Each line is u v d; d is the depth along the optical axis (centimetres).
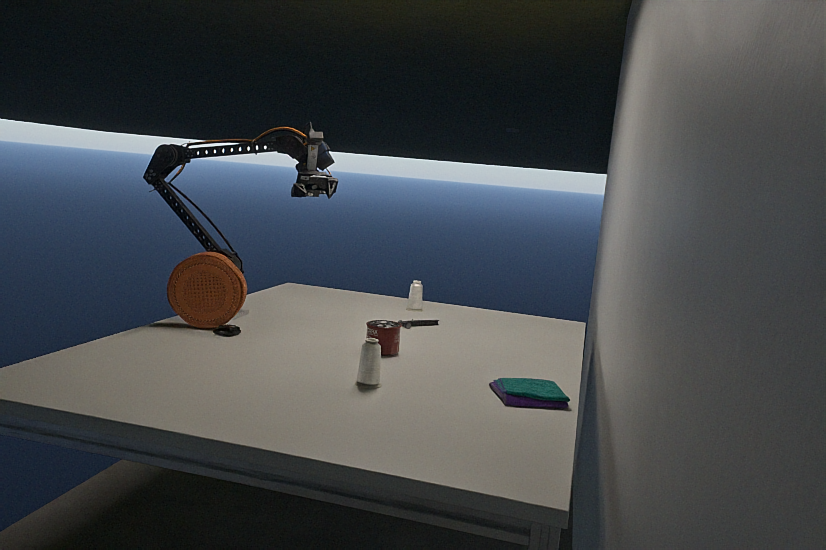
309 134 202.6
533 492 116.0
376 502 120.4
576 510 245.3
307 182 209.3
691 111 85.5
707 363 58.7
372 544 235.5
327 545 232.5
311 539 235.4
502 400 162.2
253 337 200.4
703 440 56.9
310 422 138.3
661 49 135.4
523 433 142.7
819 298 34.9
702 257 66.6
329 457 122.6
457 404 157.1
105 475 269.0
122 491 257.6
